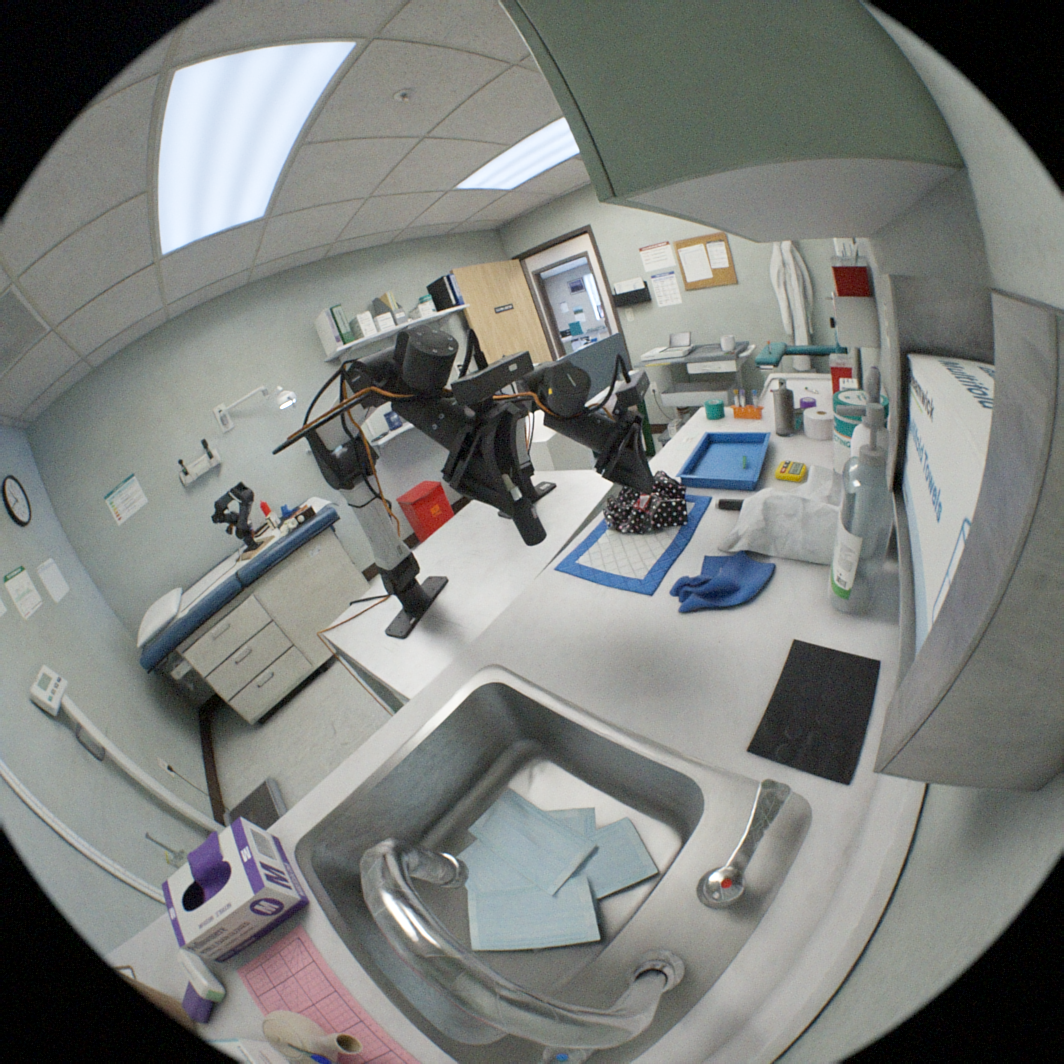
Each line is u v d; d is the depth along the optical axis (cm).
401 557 75.5
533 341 356.1
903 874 9.3
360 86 56.1
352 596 210.6
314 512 191.3
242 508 164.7
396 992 14.8
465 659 57.0
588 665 49.2
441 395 39.5
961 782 5.6
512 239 315.4
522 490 49.1
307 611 190.0
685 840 35.8
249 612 163.1
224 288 157.9
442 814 47.5
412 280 267.5
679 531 67.2
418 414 42.8
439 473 320.2
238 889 19.6
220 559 196.7
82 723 52.4
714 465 83.4
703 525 66.7
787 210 33.1
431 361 37.5
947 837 7.3
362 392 40.5
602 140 21.5
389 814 41.1
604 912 30.8
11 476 49.9
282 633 177.8
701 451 89.7
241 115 39.7
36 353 44.1
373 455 65.5
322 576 195.6
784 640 41.0
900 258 32.0
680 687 41.6
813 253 174.2
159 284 99.7
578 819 44.0
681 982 13.3
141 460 147.5
